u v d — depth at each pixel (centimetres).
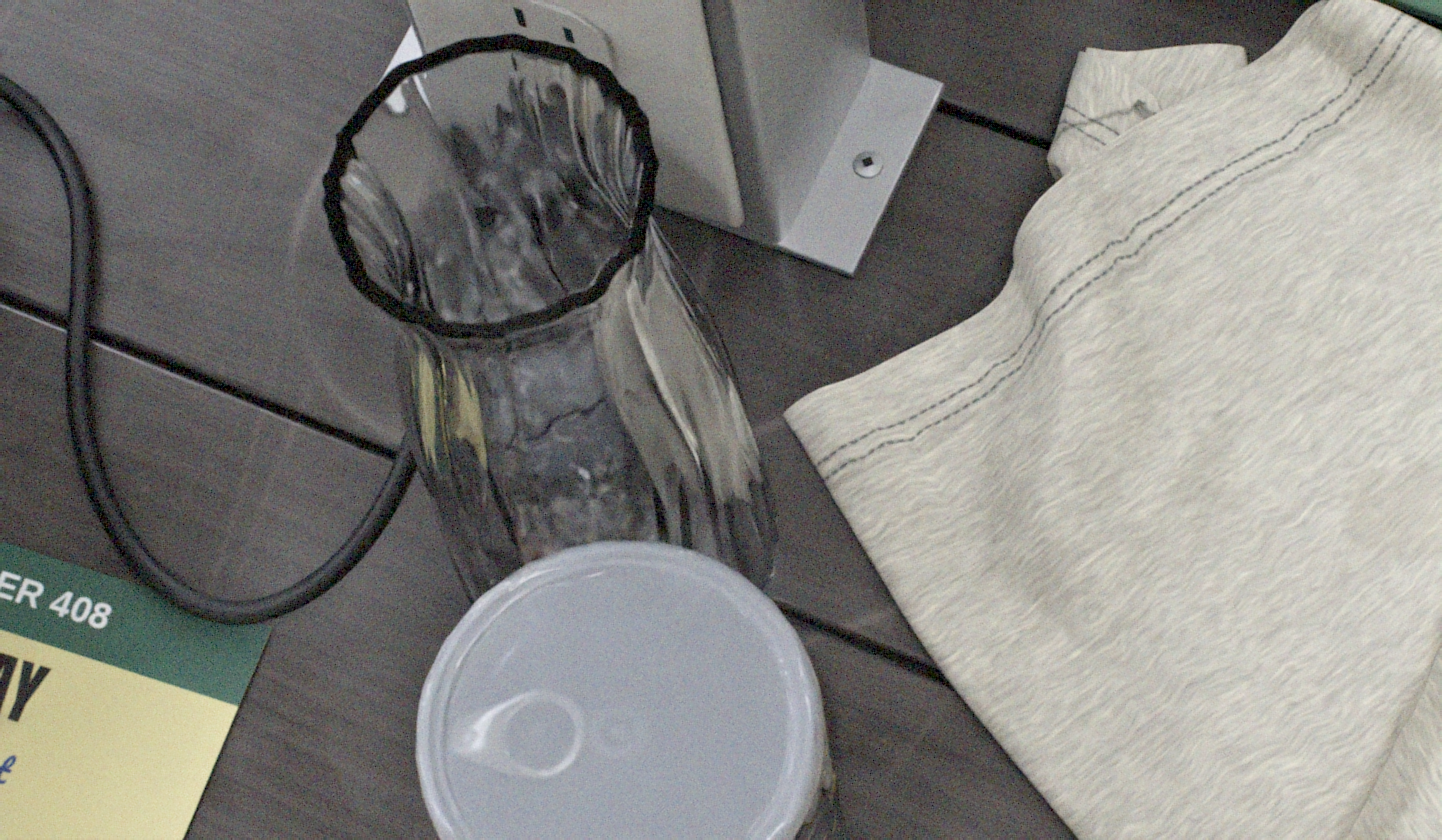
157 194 93.5
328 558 89.1
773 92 84.5
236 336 91.7
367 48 94.6
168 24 95.5
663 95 83.8
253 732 87.5
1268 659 84.7
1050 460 86.3
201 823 86.7
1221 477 86.8
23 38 95.7
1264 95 91.2
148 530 89.8
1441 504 85.7
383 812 86.4
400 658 87.9
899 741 85.9
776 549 88.1
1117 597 85.7
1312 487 86.7
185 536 89.7
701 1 79.6
